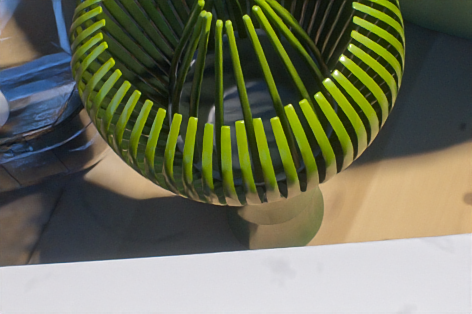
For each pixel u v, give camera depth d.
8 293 0.053
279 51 0.151
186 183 0.143
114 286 0.052
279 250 0.058
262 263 0.055
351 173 0.259
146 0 0.176
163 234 0.259
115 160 0.268
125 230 0.260
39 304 0.050
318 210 0.246
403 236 0.251
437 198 0.253
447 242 0.056
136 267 0.056
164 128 0.183
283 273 0.052
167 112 0.186
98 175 0.267
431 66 0.268
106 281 0.054
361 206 0.255
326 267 0.053
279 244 0.243
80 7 0.151
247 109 0.157
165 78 0.186
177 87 0.164
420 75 0.267
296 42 0.156
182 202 0.261
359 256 0.055
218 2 0.186
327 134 0.180
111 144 0.150
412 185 0.256
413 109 0.264
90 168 0.268
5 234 0.264
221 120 0.160
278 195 0.146
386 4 0.145
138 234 0.259
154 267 0.056
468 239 0.056
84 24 0.162
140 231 0.260
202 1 0.144
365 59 0.139
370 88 0.140
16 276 0.056
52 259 0.259
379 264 0.053
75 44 0.149
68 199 0.266
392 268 0.052
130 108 0.140
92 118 0.148
